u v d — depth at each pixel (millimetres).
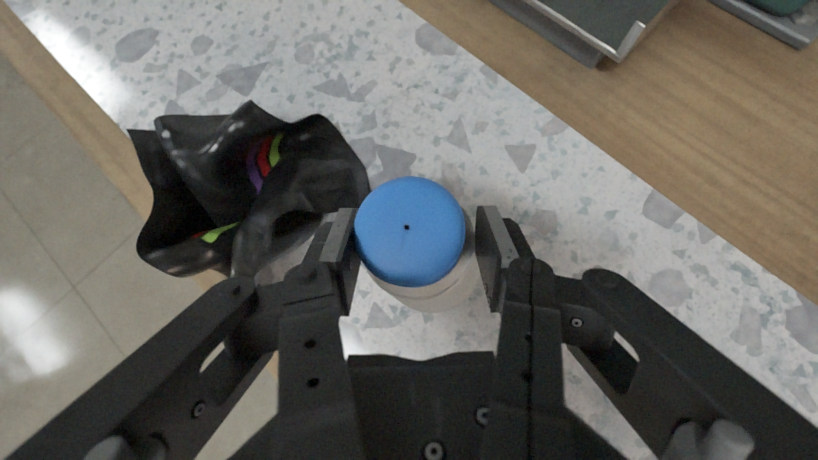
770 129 220
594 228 217
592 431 60
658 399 74
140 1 297
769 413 61
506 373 62
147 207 255
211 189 197
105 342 1138
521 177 229
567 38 234
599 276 91
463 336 211
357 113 252
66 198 1274
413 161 239
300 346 68
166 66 280
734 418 60
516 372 62
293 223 199
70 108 281
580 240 216
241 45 277
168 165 209
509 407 56
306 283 93
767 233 207
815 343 191
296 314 77
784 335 194
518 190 227
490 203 227
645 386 77
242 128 184
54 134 1341
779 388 189
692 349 72
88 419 62
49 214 1266
